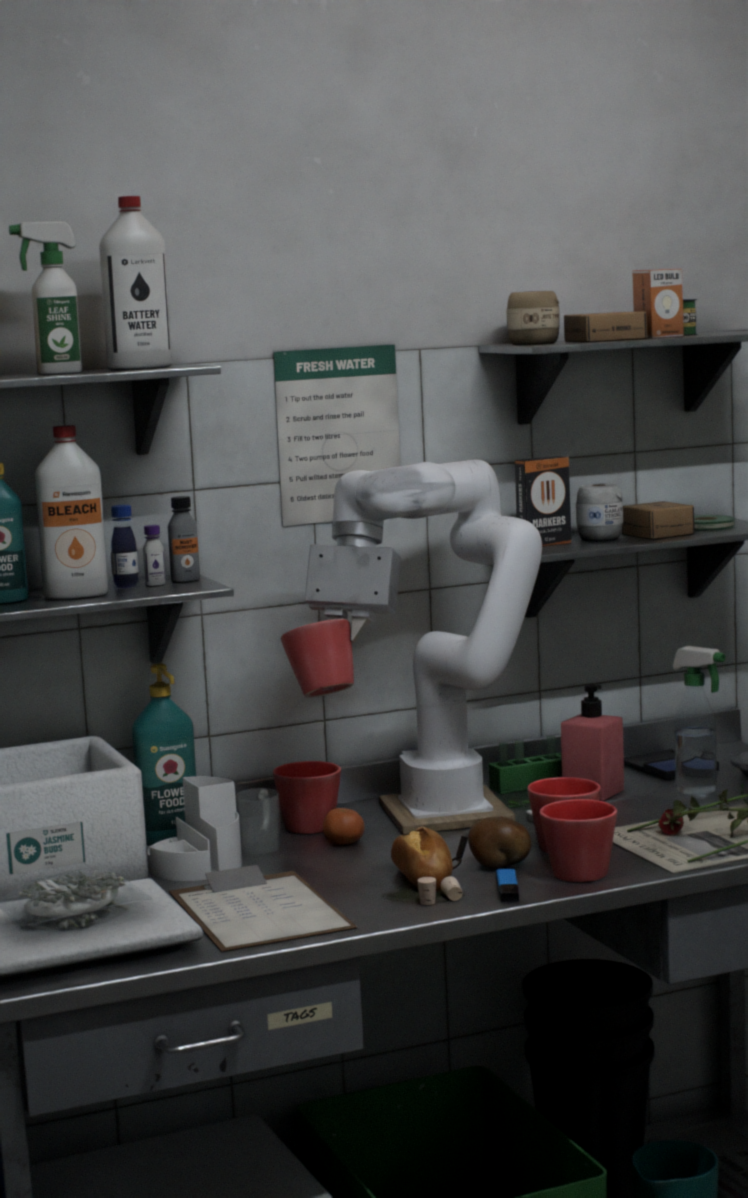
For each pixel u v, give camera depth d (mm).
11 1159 2287
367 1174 2988
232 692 2945
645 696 3237
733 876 2605
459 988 3175
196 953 2359
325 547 2736
